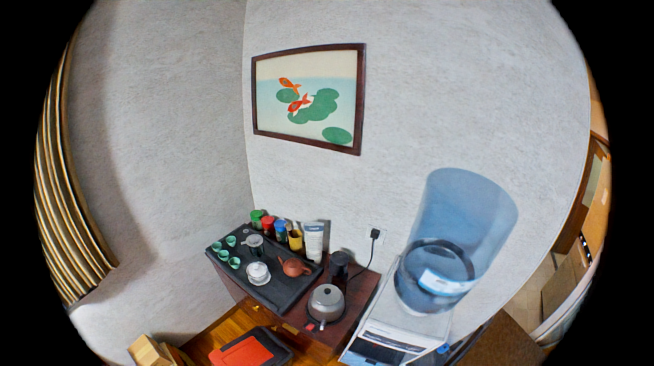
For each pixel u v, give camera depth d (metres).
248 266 0.769
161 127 0.607
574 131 0.162
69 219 0.169
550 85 0.198
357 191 0.779
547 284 0.678
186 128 0.721
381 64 0.543
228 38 0.717
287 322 0.624
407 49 0.475
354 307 0.698
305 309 0.670
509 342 0.379
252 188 1.179
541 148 0.306
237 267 0.801
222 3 0.574
